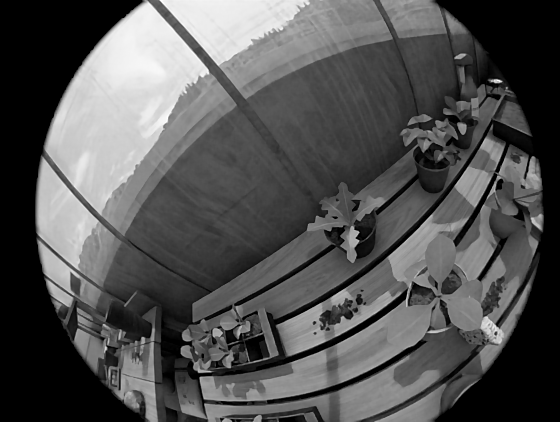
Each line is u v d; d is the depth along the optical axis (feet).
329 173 1.788
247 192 1.632
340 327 0.761
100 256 1.273
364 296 0.810
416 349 0.452
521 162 0.367
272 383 0.656
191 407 1.466
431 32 0.835
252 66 0.984
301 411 0.409
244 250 2.015
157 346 1.003
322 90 1.279
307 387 0.570
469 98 0.687
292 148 1.527
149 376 0.682
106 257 1.326
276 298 1.093
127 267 1.577
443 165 0.745
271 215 1.859
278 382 0.651
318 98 1.316
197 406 1.488
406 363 0.429
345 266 0.994
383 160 1.907
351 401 0.411
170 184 1.325
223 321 0.817
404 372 0.399
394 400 0.309
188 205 1.498
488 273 0.393
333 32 0.898
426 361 0.371
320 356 0.689
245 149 1.405
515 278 0.237
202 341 0.740
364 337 0.654
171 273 1.480
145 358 0.877
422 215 0.879
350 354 0.623
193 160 1.299
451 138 1.008
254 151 1.440
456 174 0.830
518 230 0.313
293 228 2.051
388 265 0.841
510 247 0.331
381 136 1.709
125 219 1.281
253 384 0.682
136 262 1.596
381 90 1.378
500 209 0.358
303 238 1.317
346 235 0.831
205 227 1.687
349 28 0.874
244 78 1.028
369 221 0.857
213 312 1.274
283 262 1.269
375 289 0.800
